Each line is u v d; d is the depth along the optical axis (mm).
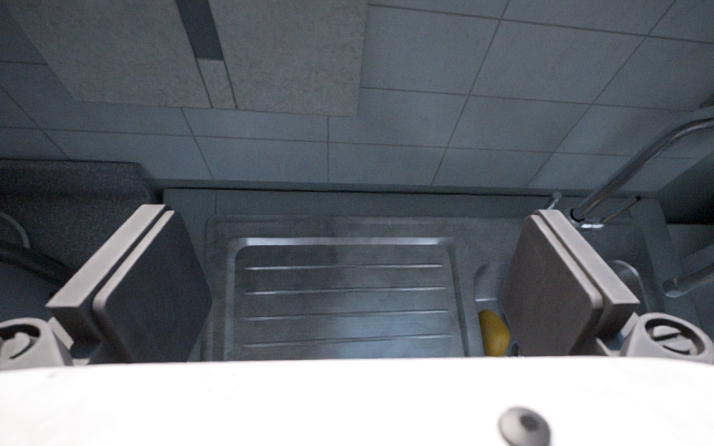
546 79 506
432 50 452
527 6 413
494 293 821
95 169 548
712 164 726
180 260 87
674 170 732
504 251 692
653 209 785
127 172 557
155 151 566
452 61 468
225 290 587
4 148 535
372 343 609
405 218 675
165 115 506
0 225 561
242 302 593
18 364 52
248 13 286
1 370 51
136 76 326
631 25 444
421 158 634
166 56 312
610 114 577
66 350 59
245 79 338
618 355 65
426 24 422
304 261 629
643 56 486
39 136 520
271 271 615
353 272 638
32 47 407
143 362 72
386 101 517
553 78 505
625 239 747
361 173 657
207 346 558
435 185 709
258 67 329
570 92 530
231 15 287
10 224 564
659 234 768
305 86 351
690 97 559
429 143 601
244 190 644
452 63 471
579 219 632
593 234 737
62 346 58
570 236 82
